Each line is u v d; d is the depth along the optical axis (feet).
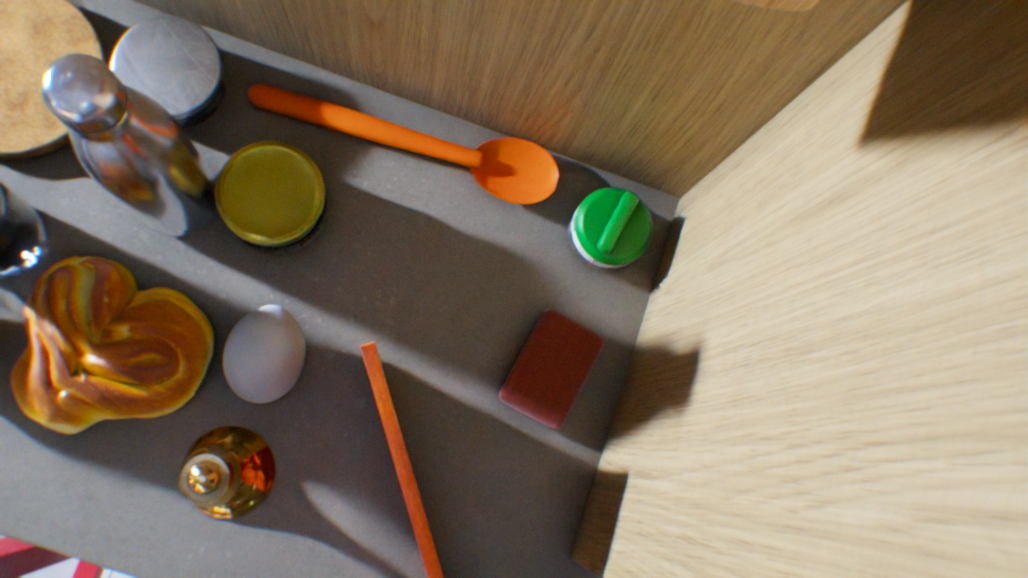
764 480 1.406
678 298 2.331
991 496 0.870
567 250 2.673
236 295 2.538
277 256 2.569
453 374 2.576
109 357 2.316
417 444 2.533
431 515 2.507
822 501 1.198
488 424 2.565
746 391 1.617
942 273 1.098
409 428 2.537
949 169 1.169
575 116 2.406
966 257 1.058
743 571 1.367
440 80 2.466
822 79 1.797
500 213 2.666
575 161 2.719
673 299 2.379
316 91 2.658
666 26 1.831
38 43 2.530
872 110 1.490
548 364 2.533
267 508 2.458
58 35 2.540
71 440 2.426
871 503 1.077
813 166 1.676
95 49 2.547
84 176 2.540
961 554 0.884
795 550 1.226
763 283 1.726
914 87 1.360
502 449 2.559
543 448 2.573
